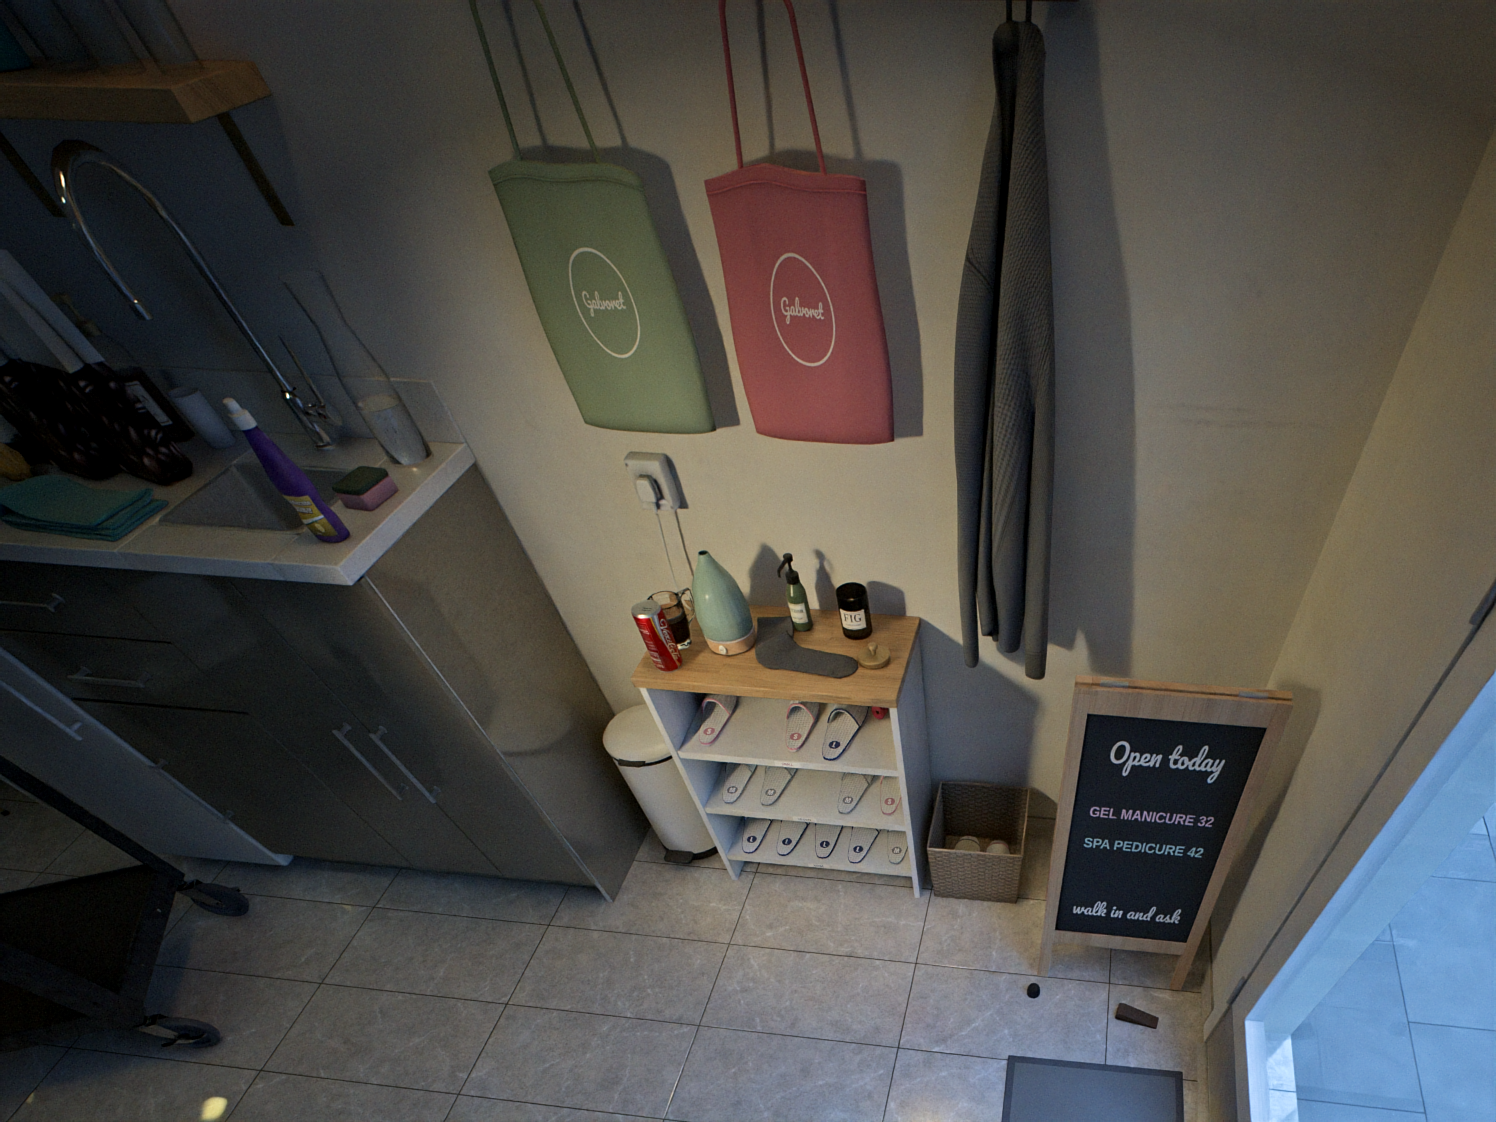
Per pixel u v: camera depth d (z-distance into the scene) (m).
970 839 2.032
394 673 1.332
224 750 1.585
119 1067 1.724
